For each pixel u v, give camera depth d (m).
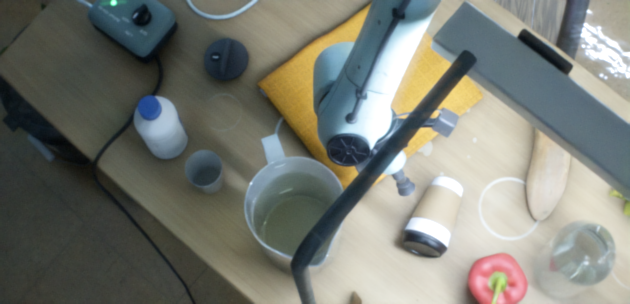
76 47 1.317
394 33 0.841
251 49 1.323
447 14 1.352
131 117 1.269
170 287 2.006
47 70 1.304
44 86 1.296
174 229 1.236
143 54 1.260
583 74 1.329
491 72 0.790
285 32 1.334
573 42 1.895
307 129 1.272
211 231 1.237
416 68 1.307
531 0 2.101
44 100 1.289
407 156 1.268
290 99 1.286
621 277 1.235
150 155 1.268
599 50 2.225
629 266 1.241
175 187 1.255
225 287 2.011
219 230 1.238
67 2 1.340
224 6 1.344
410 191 1.144
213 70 1.296
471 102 1.293
